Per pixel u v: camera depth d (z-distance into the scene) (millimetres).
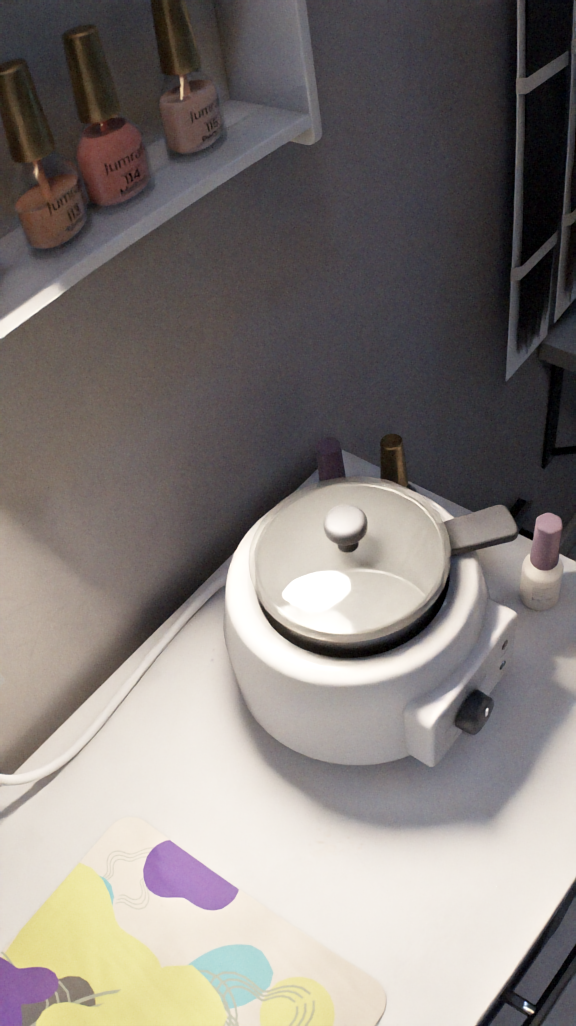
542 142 712
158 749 553
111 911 480
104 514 547
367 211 636
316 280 622
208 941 463
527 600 582
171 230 491
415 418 841
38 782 545
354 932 458
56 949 467
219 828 511
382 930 456
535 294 838
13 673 537
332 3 508
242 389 607
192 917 473
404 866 480
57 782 544
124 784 538
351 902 470
